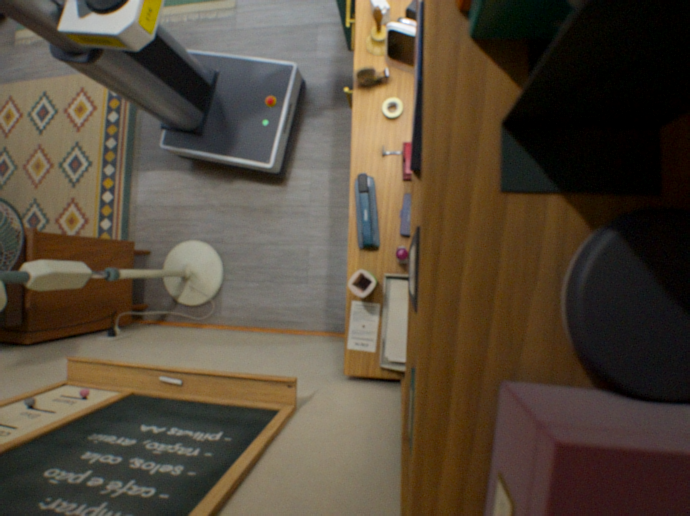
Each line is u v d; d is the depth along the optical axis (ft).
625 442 0.553
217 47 6.570
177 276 6.004
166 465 1.900
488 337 0.876
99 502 1.547
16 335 4.274
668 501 0.519
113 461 1.897
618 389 0.768
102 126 6.859
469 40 0.892
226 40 6.548
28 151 7.103
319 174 6.264
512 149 0.868
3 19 7.324
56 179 6.987
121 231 6.755
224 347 4.895
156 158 6.696
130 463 1.892
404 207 3.468
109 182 6.811
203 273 6.381
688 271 0.734
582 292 0.766
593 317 0.760
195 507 1.572
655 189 0.820
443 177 0.897
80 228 6.884
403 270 3.517
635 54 0.547
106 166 6.827
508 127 0.870
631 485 0.528
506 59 0.879
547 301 0.859
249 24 6.492
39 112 7.085
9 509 1.425
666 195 0.823
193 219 6.569
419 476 0.892
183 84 4.995
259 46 6.457
